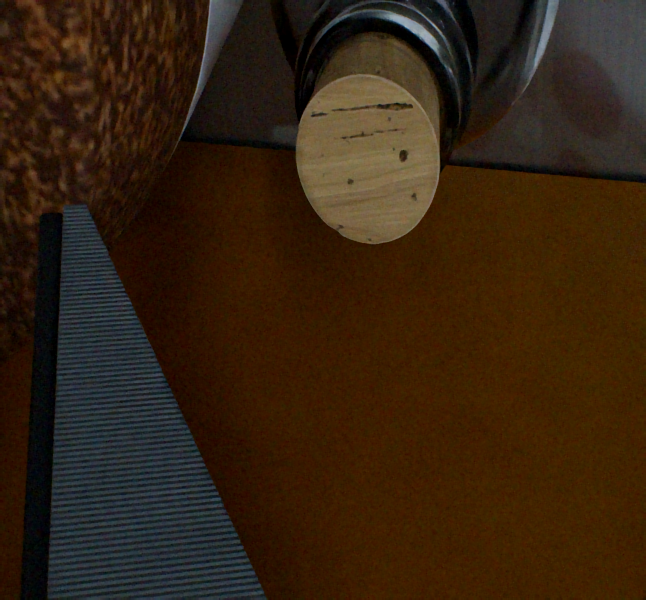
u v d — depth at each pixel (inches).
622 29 7.50
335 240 7.65
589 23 7.53
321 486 5.98
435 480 5.98
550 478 5.96
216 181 8.28
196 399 6.53
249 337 6.92
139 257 7.61
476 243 7.55
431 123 3.72
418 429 6.27
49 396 2.78
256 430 6.32
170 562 2.48
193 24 4.02
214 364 6.75
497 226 7.69
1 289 3.87
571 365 6.61
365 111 3.73
